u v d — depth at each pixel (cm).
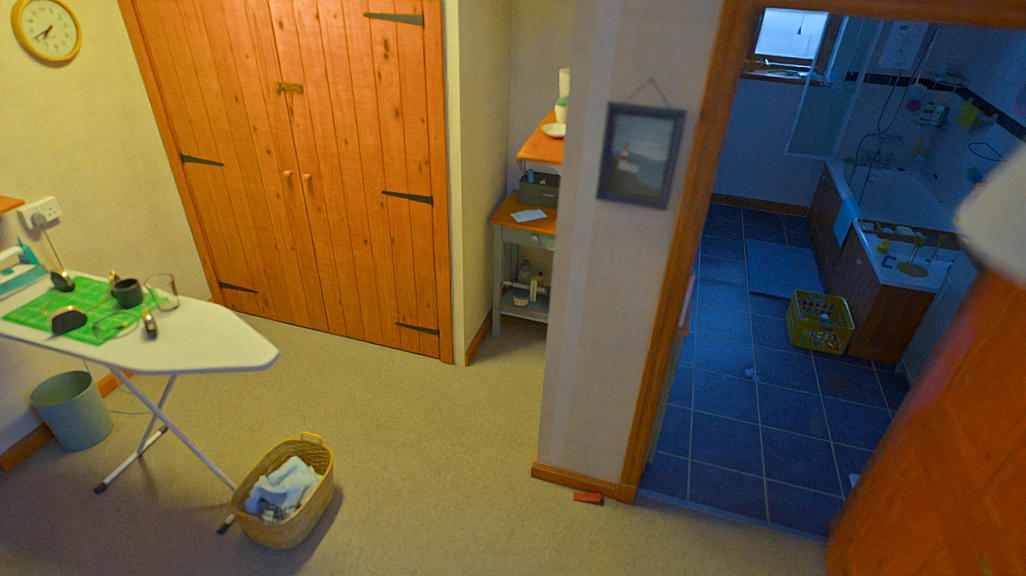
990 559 130.3
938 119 424.6
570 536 232.9
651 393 211.4
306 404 287.9
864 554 196.7
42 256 245.4
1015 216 51.9
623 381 213.9
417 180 261.7
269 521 219.4
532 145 192.9
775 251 440.0
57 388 258.9
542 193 305.2
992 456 137.6
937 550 152.5
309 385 299.2
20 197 232.6
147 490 242.6
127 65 266.2
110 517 231.5
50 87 235.7
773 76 445.4
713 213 495.7
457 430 277.7
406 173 261.4
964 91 403.1
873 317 322.2
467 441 272.2
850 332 328.7
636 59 153.1
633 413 221.0
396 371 311.0
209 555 219.9
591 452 239.4
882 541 185.9
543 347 333.4
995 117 355.6
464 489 249.7
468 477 255.0
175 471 251.2
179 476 249.1
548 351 216.7
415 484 250.8
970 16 127.3
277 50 248.0
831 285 393.9
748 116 469.2
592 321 203.3
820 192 468.6
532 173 301.3
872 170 451.0
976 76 390.5
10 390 243.2
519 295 332.2
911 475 176.5
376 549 224.8
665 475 260.5
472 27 233.5
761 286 396.2
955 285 282.7
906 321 317.9
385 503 242.2
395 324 315.2
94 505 235.7
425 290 295.7
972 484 143.0
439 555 223.8
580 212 181.9
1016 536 125.4
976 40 399.2
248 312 345.9
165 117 282.7
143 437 246.7
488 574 218.2
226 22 247.1
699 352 335.6
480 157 274.8
